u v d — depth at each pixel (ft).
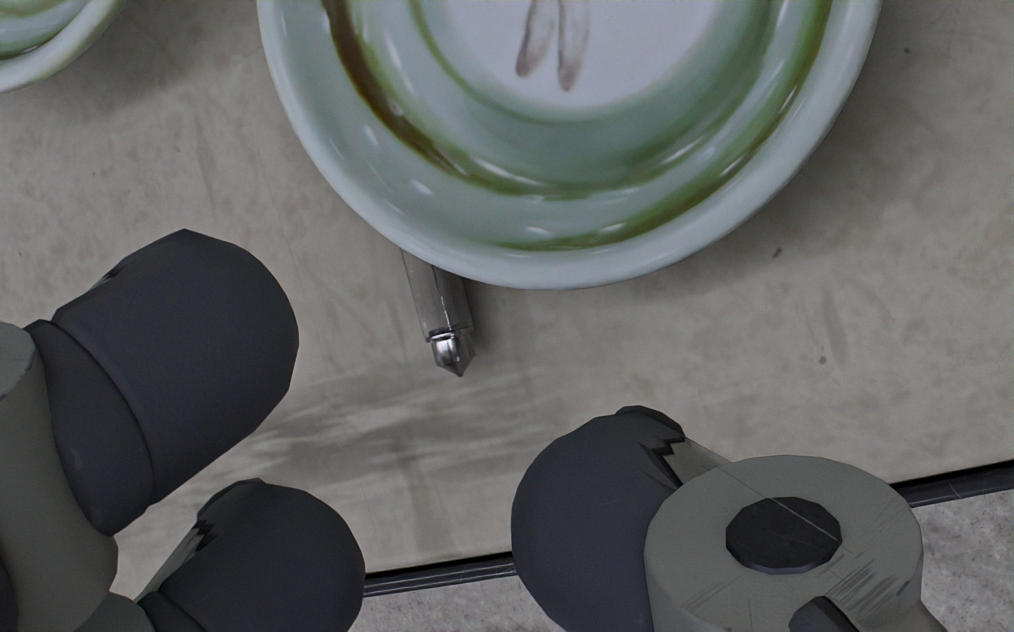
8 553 0.240
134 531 0.677
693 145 0.512
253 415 0.316
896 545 0.327
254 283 0.316
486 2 0.538
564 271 0.492
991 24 0.510
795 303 0.549
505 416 0.596
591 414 0.583
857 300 0.542
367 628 4.206
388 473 0.620
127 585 0.686
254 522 0.349
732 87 0.508
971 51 0.514
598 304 0.575
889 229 0.534
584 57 0.529
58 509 0.254
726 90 0.509
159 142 0.633
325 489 0.632
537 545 0.364
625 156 0.525
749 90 0.503
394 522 0.623
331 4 0.534
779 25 0.497
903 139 0.527
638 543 0.342
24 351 0.253
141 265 0.297
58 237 0.663
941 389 0.537
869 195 0.534
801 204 0.542
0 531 0.237
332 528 0.368
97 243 0.655
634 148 0.524
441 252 0.506
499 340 0.591
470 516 0.610
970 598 3.601
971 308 0.529
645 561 0.325
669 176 0.513
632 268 0.485
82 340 0.271
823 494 0.348
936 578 3.620
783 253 0.548
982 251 0.524
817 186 0.539
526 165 0.537
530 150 0.537
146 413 0.276
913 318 0.536
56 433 0.255
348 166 0.517
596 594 0.346
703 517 0.339
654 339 0.569
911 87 0.523
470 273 0.505
